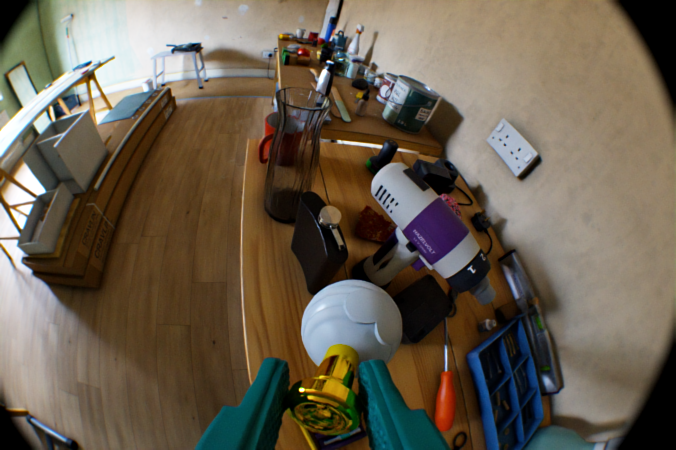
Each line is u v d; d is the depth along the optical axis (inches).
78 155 24.98
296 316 10.93
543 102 11.84
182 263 37.79
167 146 54.84
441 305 11.16
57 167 24.33
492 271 16.10
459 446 6.93
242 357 31.32
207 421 22.76
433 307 11.08
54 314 19.89
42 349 13.81
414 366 10.38
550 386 8.42
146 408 20.01
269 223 13.85
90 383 17.17
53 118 31.27
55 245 20.14
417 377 9.99
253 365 8.93
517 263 14.85
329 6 57.36
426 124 30.09
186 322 31.86
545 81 10.76
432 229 7.08
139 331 27.67
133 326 27.69
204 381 26.93
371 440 1.99
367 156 20.72
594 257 8.55
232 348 31.76
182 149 55.37
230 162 56.25
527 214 15.96
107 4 29.72
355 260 13.74
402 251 9.02
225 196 49.45
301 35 55.44
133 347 25.54
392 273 10.45
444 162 19.86
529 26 9.38
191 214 44.43
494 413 8.25
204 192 48.65
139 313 29.49
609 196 7.03
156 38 60.00
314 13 72.79
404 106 23.24
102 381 18.84
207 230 43.34
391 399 2.23
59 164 24.17
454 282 6.90
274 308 10.91
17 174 27.58
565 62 7.70
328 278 9.40
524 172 15.73
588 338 7.51
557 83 9.55
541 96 11.83
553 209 12.96
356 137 23.04
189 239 41.04
